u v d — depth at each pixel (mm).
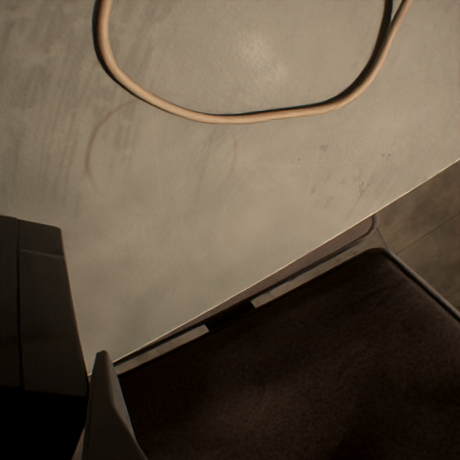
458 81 252
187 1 195
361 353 534
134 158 221
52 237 213
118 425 117
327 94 234
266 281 648
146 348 659
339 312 591
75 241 231
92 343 261
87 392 133
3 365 130
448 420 432
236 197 245
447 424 429
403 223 1306
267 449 483
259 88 223
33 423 128
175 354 632
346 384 511
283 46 216
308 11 212
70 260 235
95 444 110
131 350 271
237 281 269
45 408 127
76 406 130
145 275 251
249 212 251
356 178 261
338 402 498
